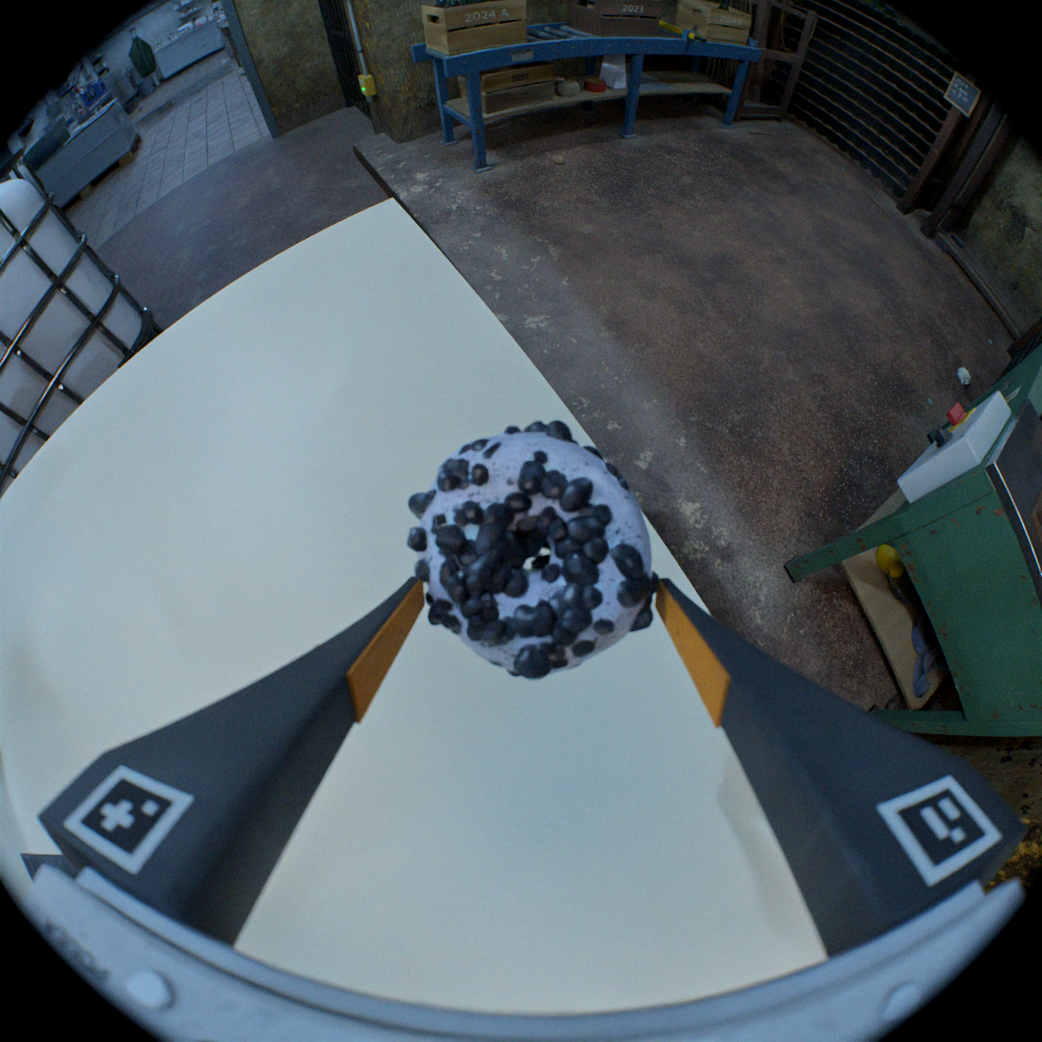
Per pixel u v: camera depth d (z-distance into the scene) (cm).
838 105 150.4
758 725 7.5
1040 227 94.3
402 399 42.6
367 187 171.6
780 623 105.5
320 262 49.2
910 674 82.8
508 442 15.0
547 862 30.6
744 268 140.6
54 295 71.7
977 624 52.8
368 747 33.7
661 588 15.2
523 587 14.2
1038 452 42.0
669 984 25.6
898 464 117.6
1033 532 38.2
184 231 175.7
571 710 34.4
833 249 147.1
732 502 115.2
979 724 54.0
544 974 26.8
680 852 30.3
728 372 126.9
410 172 161.6
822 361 128.7
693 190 155.3
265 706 7.7
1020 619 42.2
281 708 7.8
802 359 128.8
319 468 40.8
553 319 133.1
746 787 31.7
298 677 9.0
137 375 45.9
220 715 7.2
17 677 33.9
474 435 41.3
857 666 100.8
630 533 14.1
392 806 32.2
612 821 31.5
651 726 33.8
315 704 8.1
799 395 124.7
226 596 37.4
